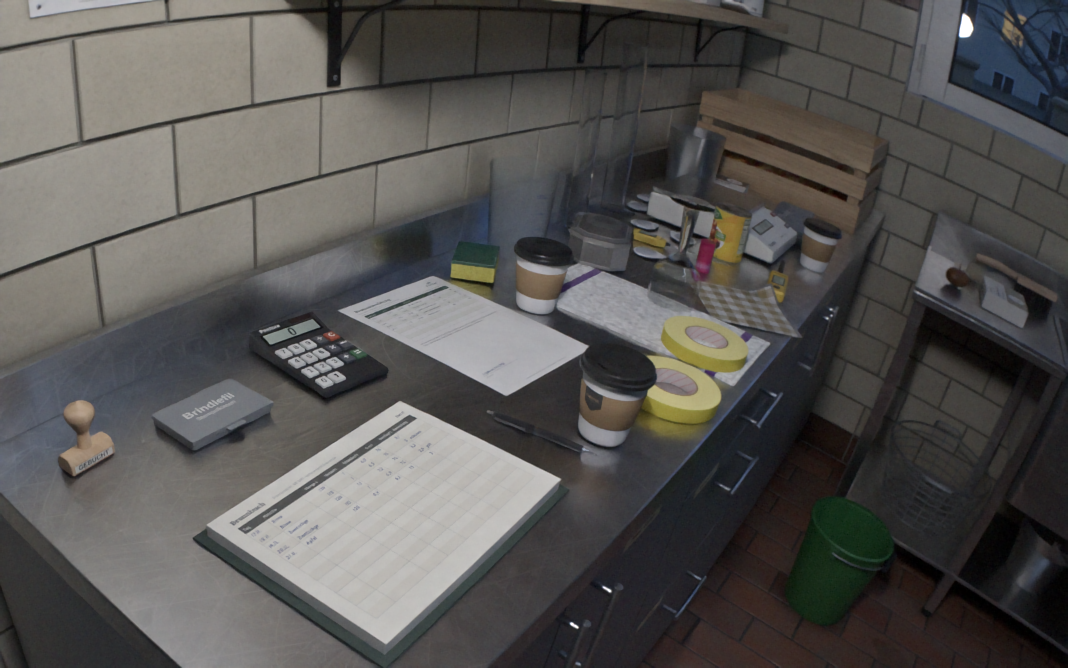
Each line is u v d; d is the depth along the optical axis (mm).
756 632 1783
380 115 1068
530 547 737
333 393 939
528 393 951
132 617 675
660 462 841
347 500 767
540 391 955
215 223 967
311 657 640
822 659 1699
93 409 805
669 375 970
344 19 929
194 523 769
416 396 943
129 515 779
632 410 821
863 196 1548
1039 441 1334
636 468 833
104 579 710
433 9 1027
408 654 641
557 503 787
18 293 824
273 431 887
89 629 775
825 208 1639
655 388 927
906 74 1595
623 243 1232
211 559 730
